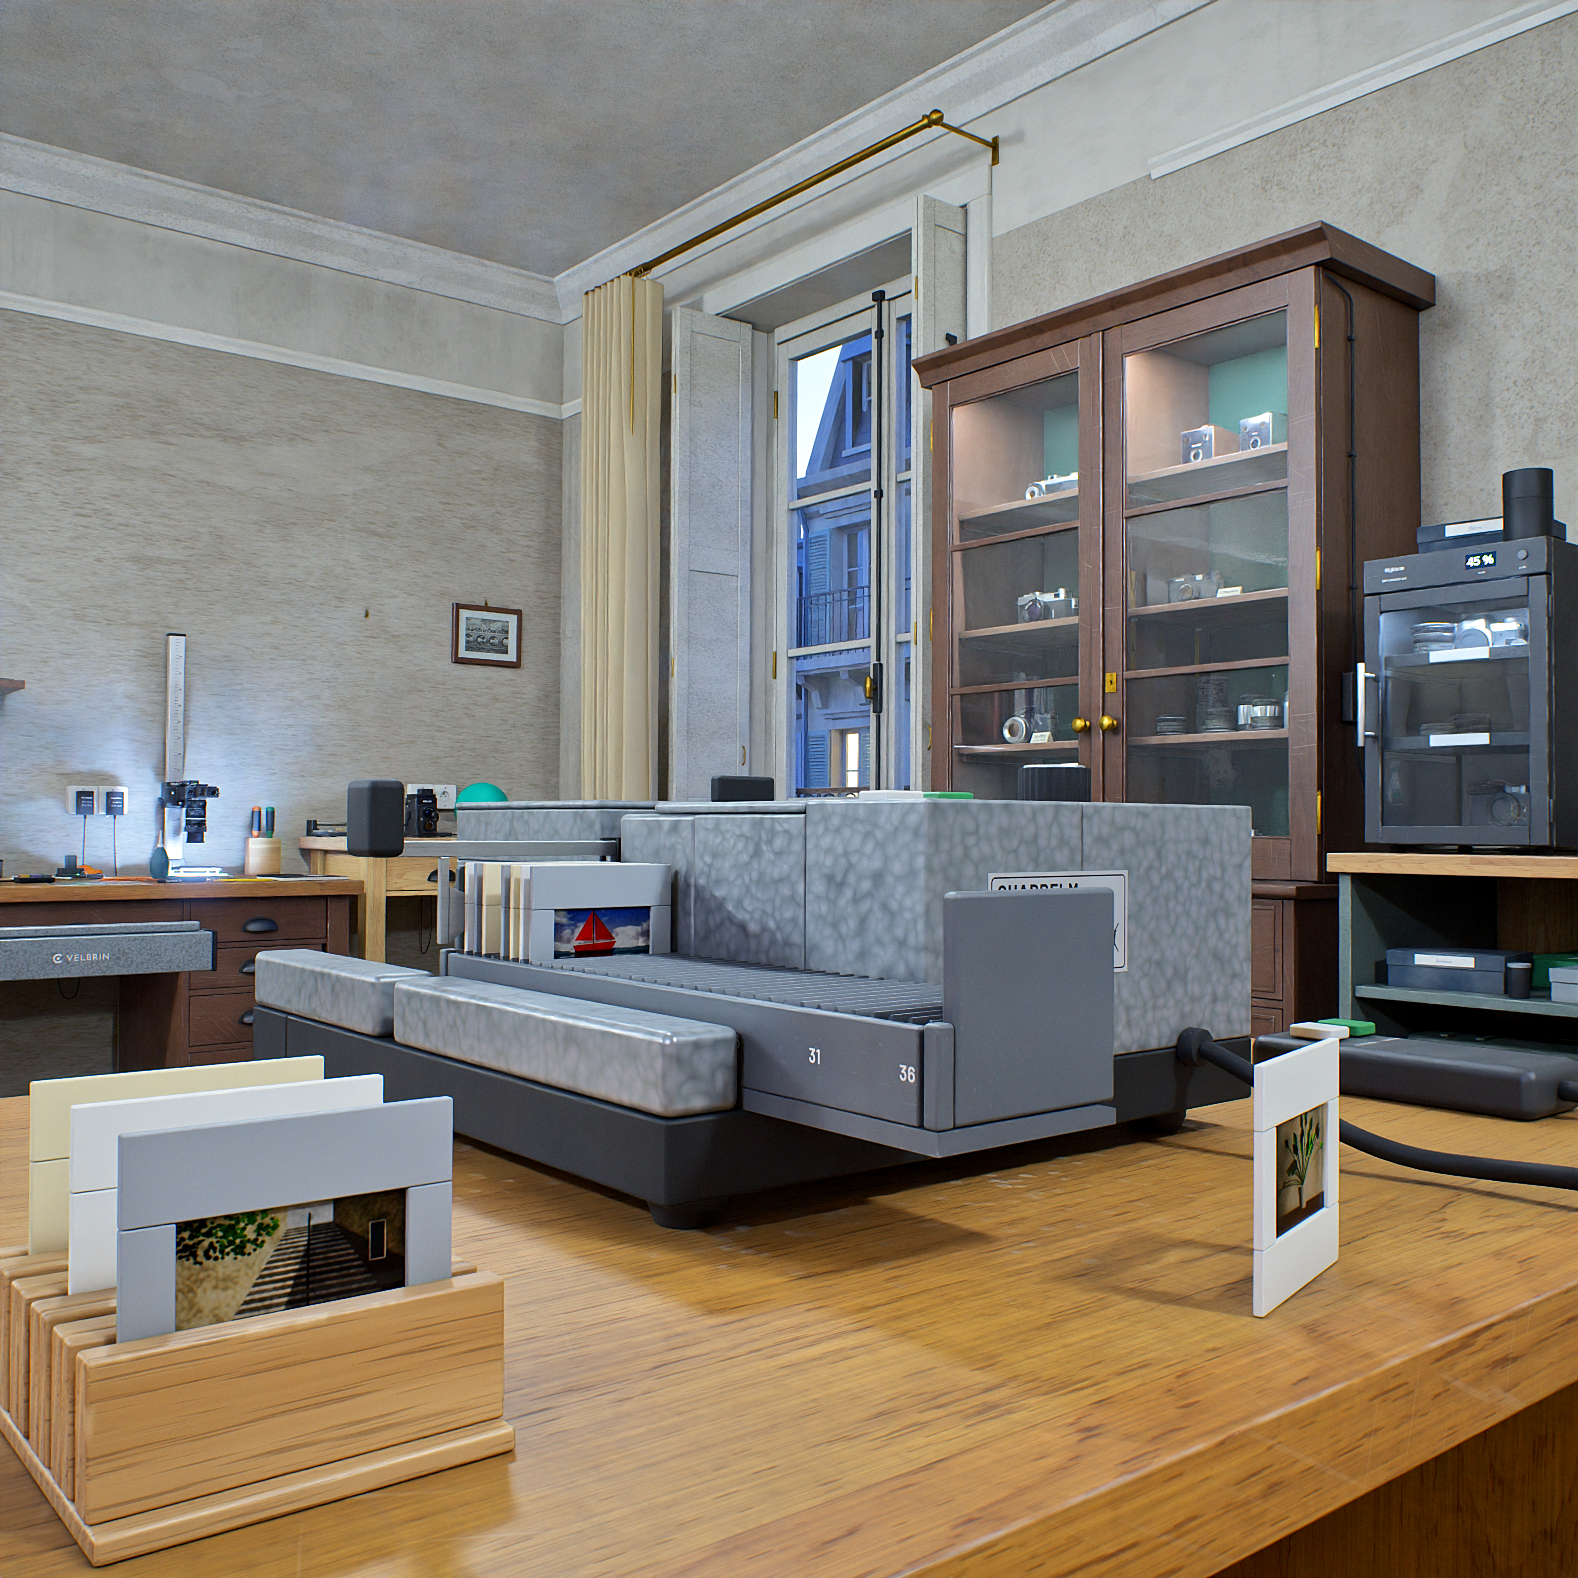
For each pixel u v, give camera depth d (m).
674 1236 0.353
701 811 0.471
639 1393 0.254
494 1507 0.211
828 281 4.497
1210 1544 0.235
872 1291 0.311
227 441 4.784
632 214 4.859
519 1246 0.343
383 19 3.675
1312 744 2.711
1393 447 2.891
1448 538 2.562
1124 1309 0.300
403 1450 0.220
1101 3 3.508
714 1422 0.242
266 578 4.860
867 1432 0.238
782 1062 0.343
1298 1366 0.268
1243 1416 0.245
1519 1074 0.495
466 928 0.477
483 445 5.363
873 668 4.493
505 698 5.406
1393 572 2.506
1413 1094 0.523
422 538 5.209
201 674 4.724
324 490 4.987
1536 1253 0.340
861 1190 0.399
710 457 4.768
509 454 5.429
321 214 4.862
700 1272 0.324
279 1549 0.198
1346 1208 0.381
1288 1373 0.265
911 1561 0.196
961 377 3.424
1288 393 2.765
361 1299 0.222
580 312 5.458
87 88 4.018
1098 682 3.087
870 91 4.033
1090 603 3.118
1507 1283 0.317
